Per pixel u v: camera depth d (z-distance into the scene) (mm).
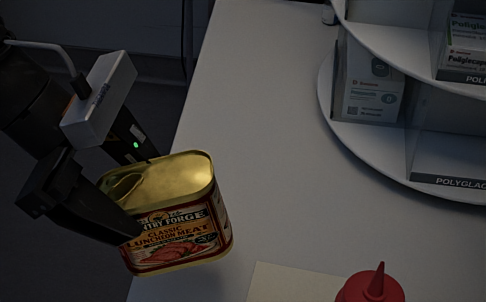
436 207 846
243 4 1144
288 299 744
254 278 761
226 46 1060
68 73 2483
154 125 2311
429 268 781
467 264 786
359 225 822
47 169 555
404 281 767
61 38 2413
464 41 728
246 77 1009
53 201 546
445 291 759
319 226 818
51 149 574
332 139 924
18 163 2165
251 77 1010
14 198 2062
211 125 935
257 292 749
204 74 1011
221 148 904
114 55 587
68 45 2426
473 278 773
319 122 947
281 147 910
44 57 2467
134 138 645
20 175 2129
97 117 536
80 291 1842
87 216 566
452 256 794
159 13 2303
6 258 1907
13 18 2384
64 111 571
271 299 743
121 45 2402
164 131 2292
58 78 2465
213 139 916
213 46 1059
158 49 2394
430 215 836
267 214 829
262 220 822
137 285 751
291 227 816
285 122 944
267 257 784
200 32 2331
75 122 528
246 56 1045
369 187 865
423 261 787
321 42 1077
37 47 536
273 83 1002
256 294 747
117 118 640
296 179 870
